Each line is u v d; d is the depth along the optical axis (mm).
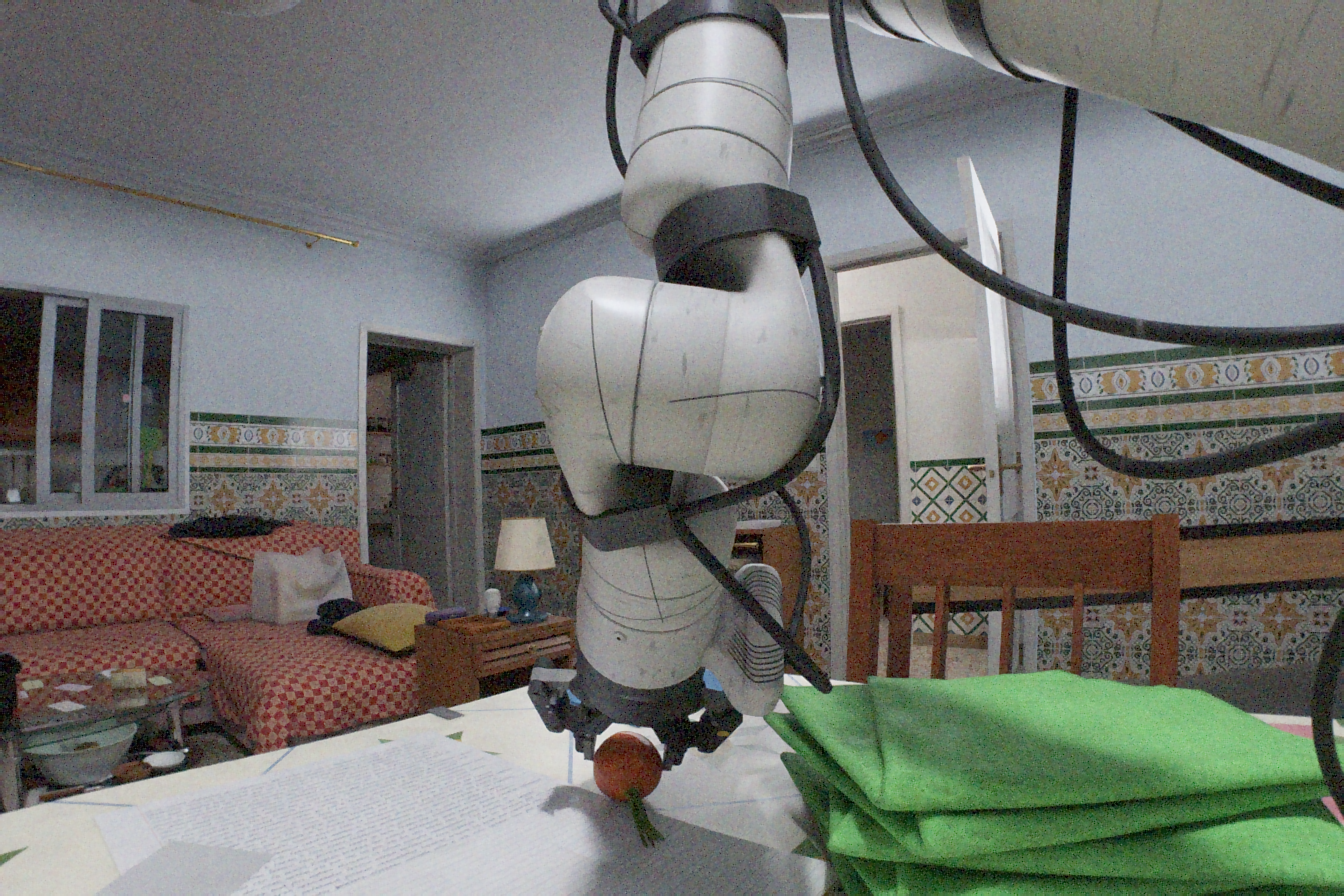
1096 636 2434
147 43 2022
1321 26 133
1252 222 2077
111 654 2122
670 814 444
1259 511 2076
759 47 269
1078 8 168
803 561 402
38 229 2562
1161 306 2300
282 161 3070
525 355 4504
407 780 494
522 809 451
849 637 870
